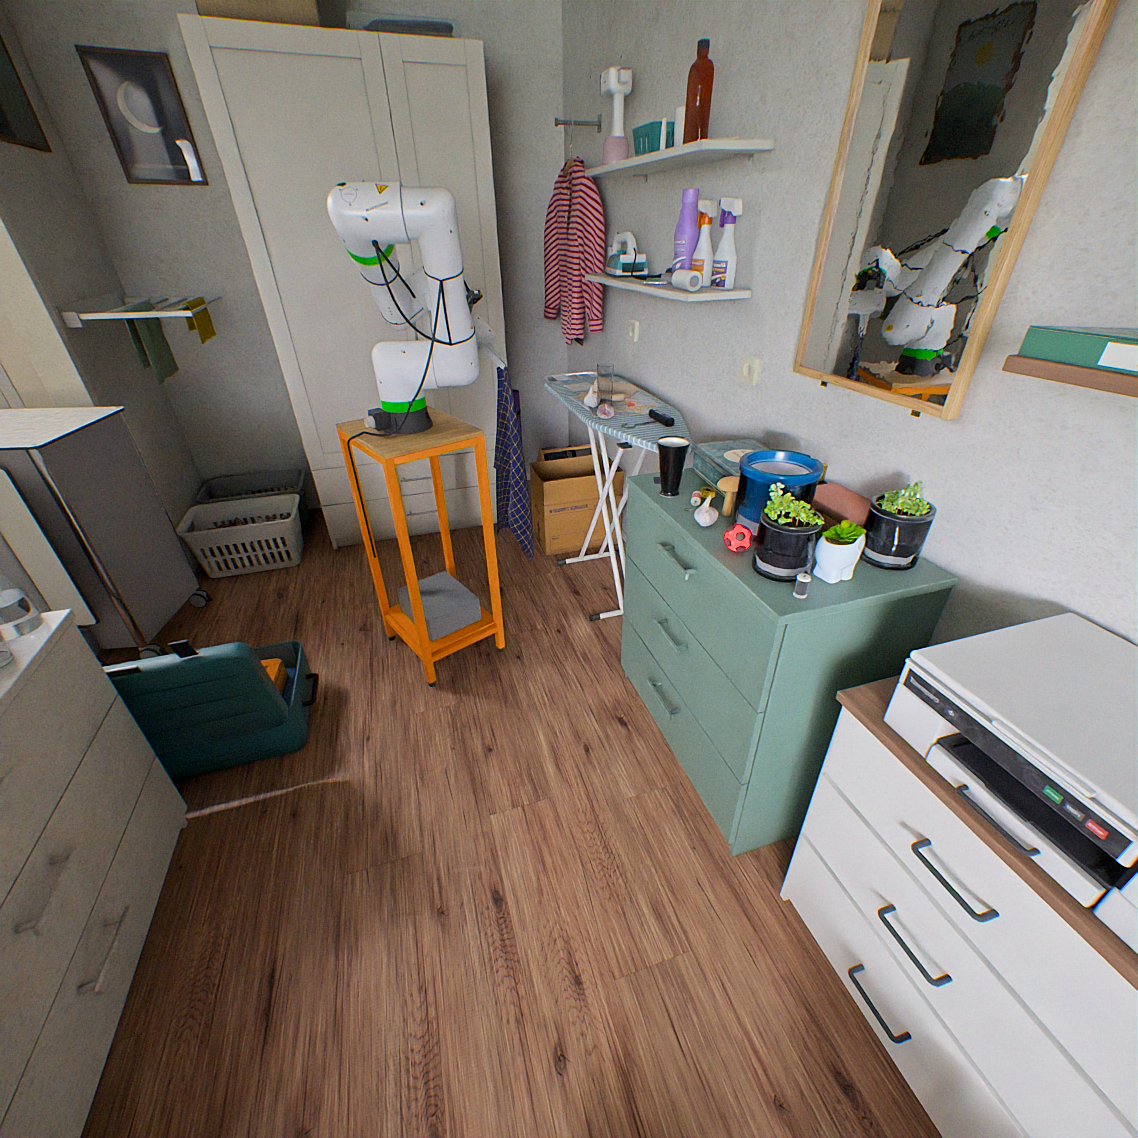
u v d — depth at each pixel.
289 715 1.726
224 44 1.927
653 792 1.654
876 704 0.993
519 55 2.638
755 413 1.722
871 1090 1.098
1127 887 0.649
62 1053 1.009
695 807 1.610
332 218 1.313
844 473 1.418
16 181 1.981
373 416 1.682
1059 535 0.980
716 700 1.366
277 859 1.504
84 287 2.278
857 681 1.244
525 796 1.649
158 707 1.449
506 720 1.904
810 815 1.182
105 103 2.323
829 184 1.318
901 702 0.909
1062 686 0.804
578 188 2.367
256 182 2.124
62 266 2.151
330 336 2.440
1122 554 0.902
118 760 1.297
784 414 1.596
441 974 1.267
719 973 1.260
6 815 0.968
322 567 2.792
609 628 2.330
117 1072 1.146
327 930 1.351
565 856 1.492
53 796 1.080
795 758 1.331
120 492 2.060
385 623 2.238
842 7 1.218
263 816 1.613
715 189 1.729
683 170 1.876
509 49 2.617
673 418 1.844
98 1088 1.127
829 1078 1.112
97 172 2.423
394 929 1.349
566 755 1.774
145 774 1.395
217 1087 1.119
